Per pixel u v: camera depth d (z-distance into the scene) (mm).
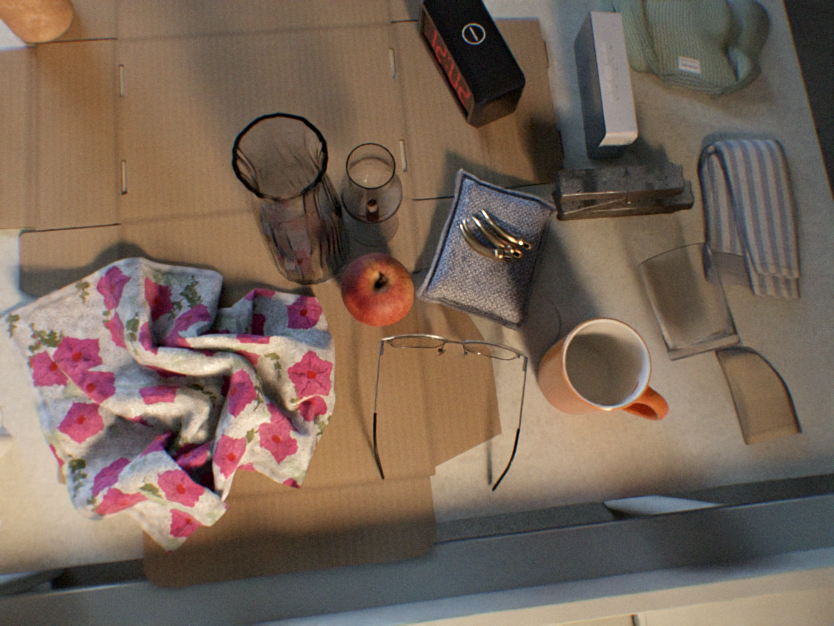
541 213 662
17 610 582
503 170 694
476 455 634
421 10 670
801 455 654
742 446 652
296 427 603
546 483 633
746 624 607
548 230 670
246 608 594
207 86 693
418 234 674
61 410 609
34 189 659
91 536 599
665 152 713
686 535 631
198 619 590
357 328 650
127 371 617
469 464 632
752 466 648
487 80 637
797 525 639
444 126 700
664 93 728
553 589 590
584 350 655
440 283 641
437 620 536
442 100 707
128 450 608
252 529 605
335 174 682
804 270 695
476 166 693
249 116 689
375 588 604
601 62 667
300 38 712
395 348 648
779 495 1385
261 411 575
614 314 672
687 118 723
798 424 659
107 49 695
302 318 640
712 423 655
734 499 1378
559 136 706
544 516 1347
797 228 701
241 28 710
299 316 641
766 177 702
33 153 667
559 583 612
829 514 643
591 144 691
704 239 695
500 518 1341
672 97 728
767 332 678
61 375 620
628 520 632
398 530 613
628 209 664
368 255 608
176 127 682
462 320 658
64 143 671
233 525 605
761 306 683
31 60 688
